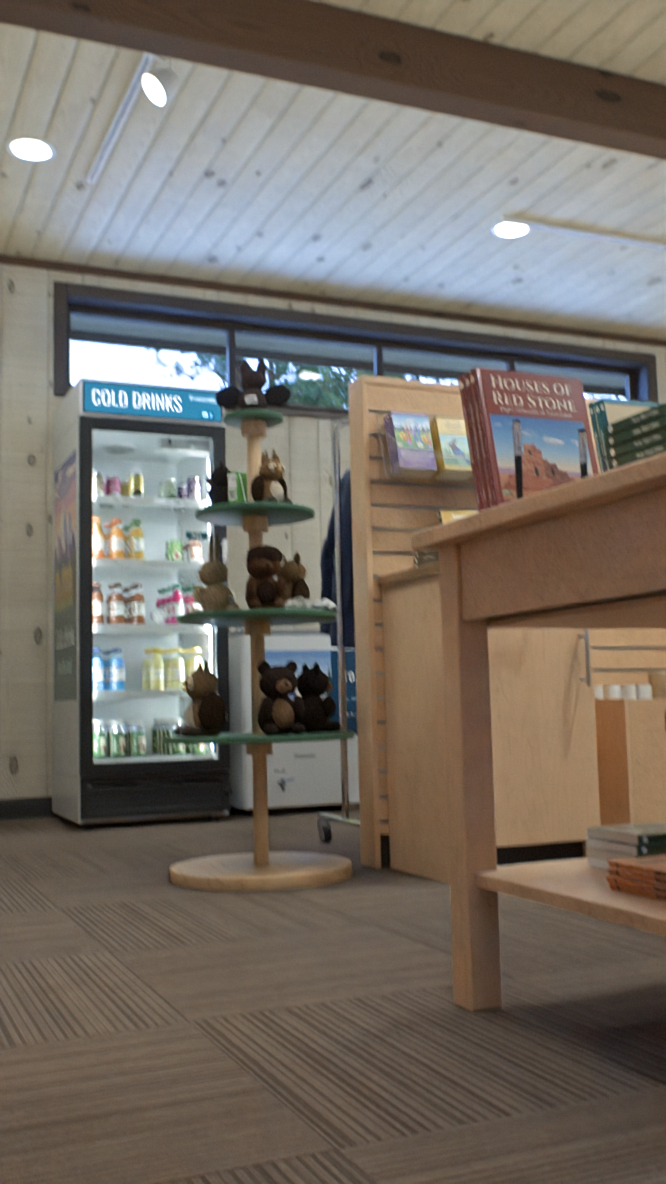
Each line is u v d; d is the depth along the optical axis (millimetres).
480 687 1933
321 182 4958
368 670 3582
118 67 4031
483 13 3768
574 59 4053
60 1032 1807
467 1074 1555
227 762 5071
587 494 1540
